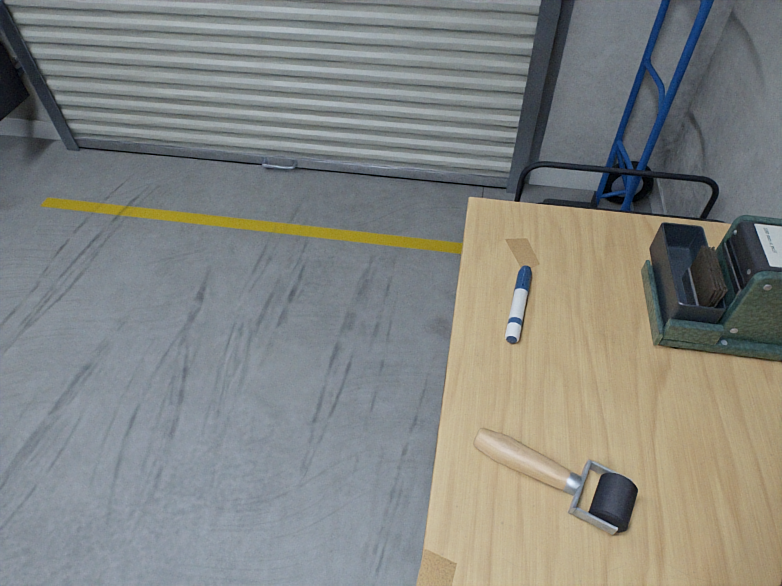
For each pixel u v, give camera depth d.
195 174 2.416
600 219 0.849
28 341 1.829
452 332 0.711
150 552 1.385
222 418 1.631
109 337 1.835
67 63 2.243
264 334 1.833
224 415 1.637
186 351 1.792
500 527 0.550
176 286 1.981
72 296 1.958
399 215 2.215
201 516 1.443
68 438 1.595
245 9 1.931
